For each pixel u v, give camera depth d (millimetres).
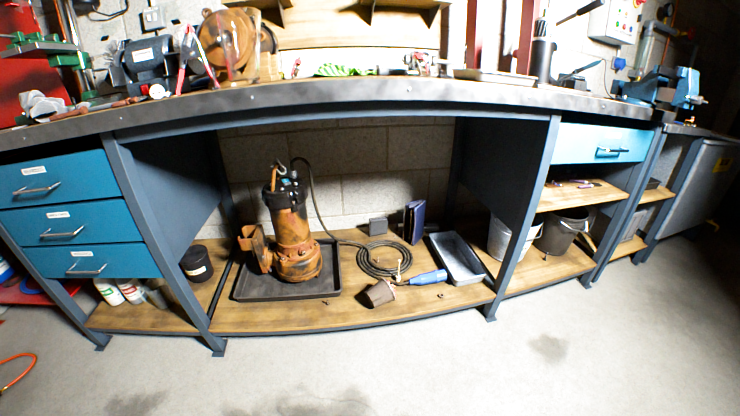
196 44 422
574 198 783
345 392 712
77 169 428
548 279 929
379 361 817
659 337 726
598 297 975
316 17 848
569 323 879
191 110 410
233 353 806
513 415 604
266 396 678
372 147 1156
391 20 896
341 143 1123
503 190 887
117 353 710
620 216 857
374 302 824
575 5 949
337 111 499
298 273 906
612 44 1057
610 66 1133
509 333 883
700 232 1340
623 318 846
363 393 710
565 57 1079
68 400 517
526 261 1041
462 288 929
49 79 661
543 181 669
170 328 710
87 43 693
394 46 951
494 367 763
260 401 661
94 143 778
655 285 975
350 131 1105
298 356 825
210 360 766
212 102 413
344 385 734
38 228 463
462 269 1019
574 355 748
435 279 936
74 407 505
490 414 619
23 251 480
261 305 850
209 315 803
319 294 870
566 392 635
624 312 872
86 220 488
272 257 939
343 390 718
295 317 814
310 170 870
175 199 711
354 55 959
